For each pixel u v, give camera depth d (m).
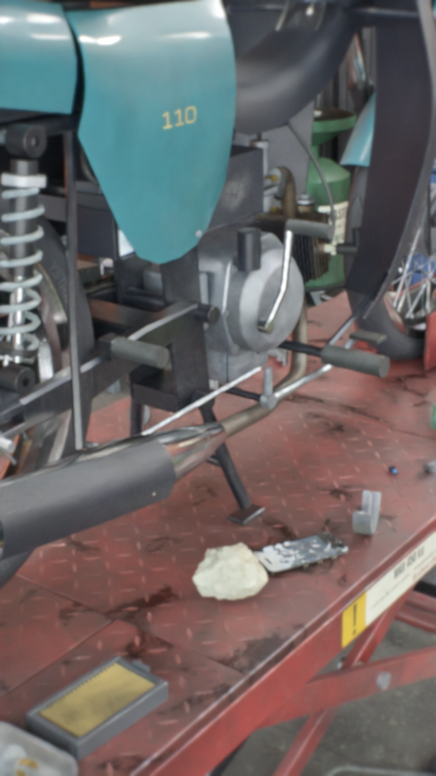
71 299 1.287
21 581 1.548
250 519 1.686
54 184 1.497
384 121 1.846
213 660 1.375
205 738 1.294
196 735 1.280
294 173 1.960
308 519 1.689
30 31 1.175
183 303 1.542
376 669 1.870
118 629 1.437
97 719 1.245
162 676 1.346
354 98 2.059
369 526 1.600
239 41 1.917
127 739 1.243
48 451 1.448
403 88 1.799
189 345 1.610
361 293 1.868
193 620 1.452
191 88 1.381
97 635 1.425
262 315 1.619
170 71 1.348
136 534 1.658
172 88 1.354
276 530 1.661
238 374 1.717
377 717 2.353
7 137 1.176
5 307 1.210
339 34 1.726
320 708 1.734
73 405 1.283
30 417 1.278
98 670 1.320
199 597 1.501
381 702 2.398
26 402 1.268
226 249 1.625
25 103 1.199
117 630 1.435
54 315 1.398
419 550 1.666
